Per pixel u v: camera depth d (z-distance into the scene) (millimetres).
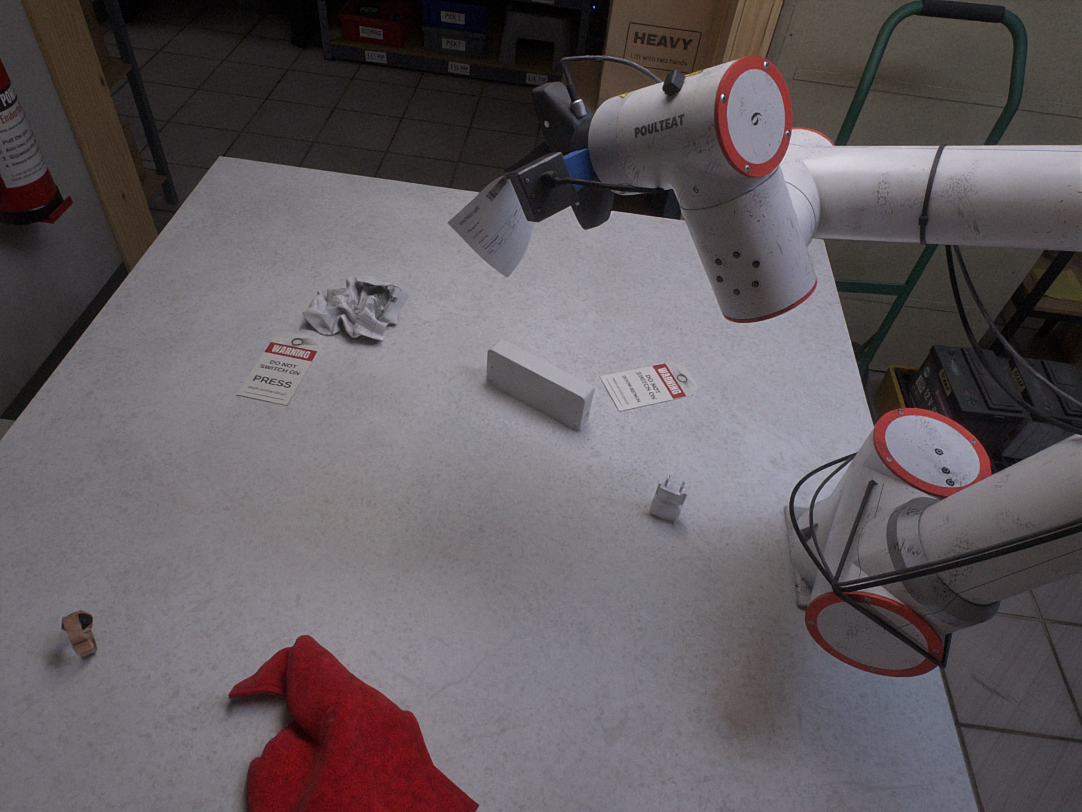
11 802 675
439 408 1036
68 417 965
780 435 1065
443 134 3295
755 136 525
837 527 749
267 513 898
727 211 552
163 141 3038
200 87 3364
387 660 793
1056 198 543
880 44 1535
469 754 738
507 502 942
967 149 581
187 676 762
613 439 1029
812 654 845
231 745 723
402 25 3550
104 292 2292
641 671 812
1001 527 576
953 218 581
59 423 957
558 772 735
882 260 2198
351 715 702
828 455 1048
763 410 1095
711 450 1033
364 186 1382
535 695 783
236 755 718
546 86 653
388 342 1114
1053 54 1754
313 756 703
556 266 1277
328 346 1096
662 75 2059
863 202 606
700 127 515
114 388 1004
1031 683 1819
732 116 509
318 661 741
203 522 882
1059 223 549
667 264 1311
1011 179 555
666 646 834
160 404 994
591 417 1053
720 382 1125
